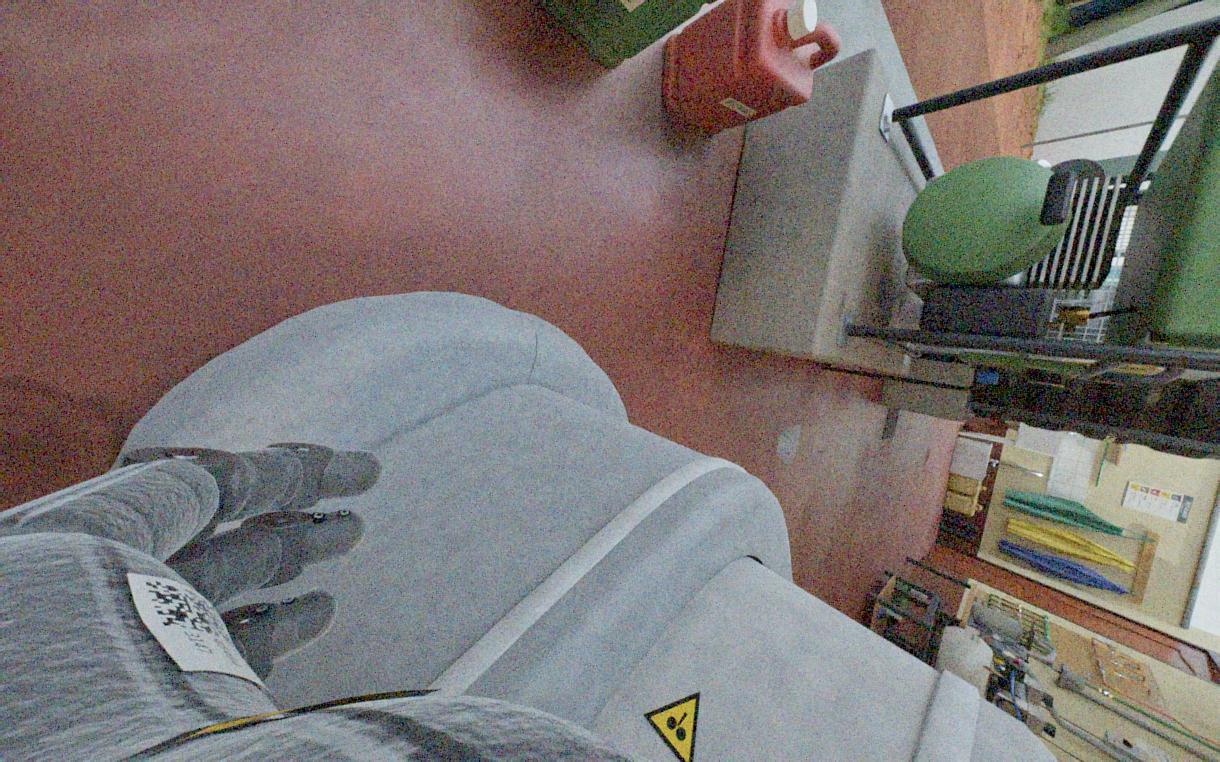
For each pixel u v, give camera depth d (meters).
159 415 0.278
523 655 0.140
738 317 0.863
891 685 0.142
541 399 0.353
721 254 0.909
